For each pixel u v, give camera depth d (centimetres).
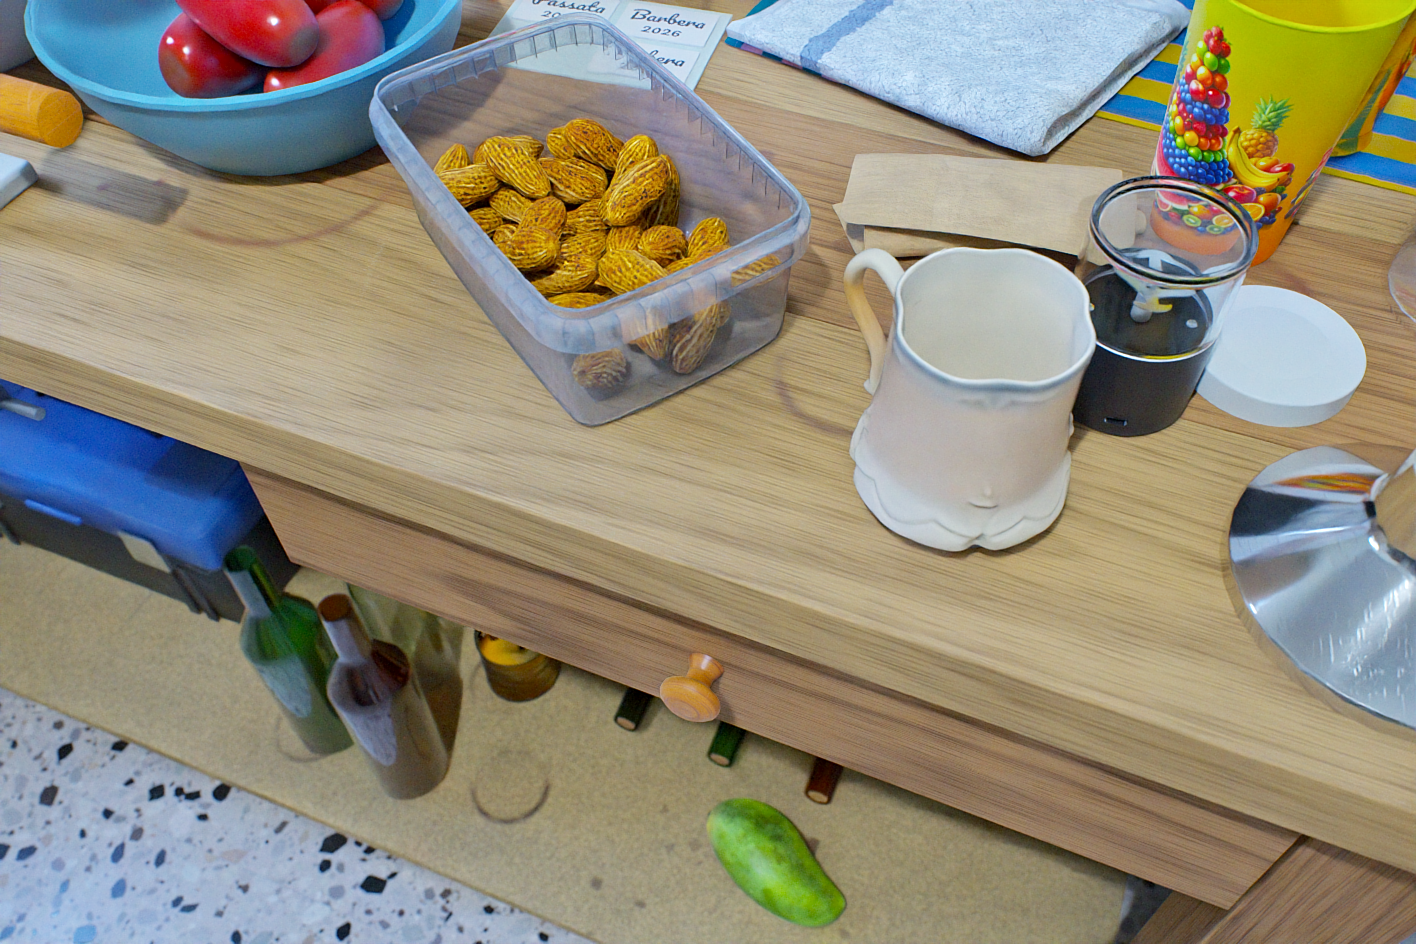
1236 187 51.0
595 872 111.2
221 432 52.1
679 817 114.4
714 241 52.1
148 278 55.6
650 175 51.3
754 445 48.7
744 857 106.3
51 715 139.1
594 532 46.0
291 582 132.3
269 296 54.8
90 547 127.8
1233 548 43.9
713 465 48.0
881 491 43.8
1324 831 41.4
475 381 51.2
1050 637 42.7
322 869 127.0
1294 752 39.8
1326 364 49.1
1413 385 50.2
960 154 60.8
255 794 117.7
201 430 52.7
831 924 107.9
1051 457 42.0
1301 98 47.0
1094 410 47.9
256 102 52.6
